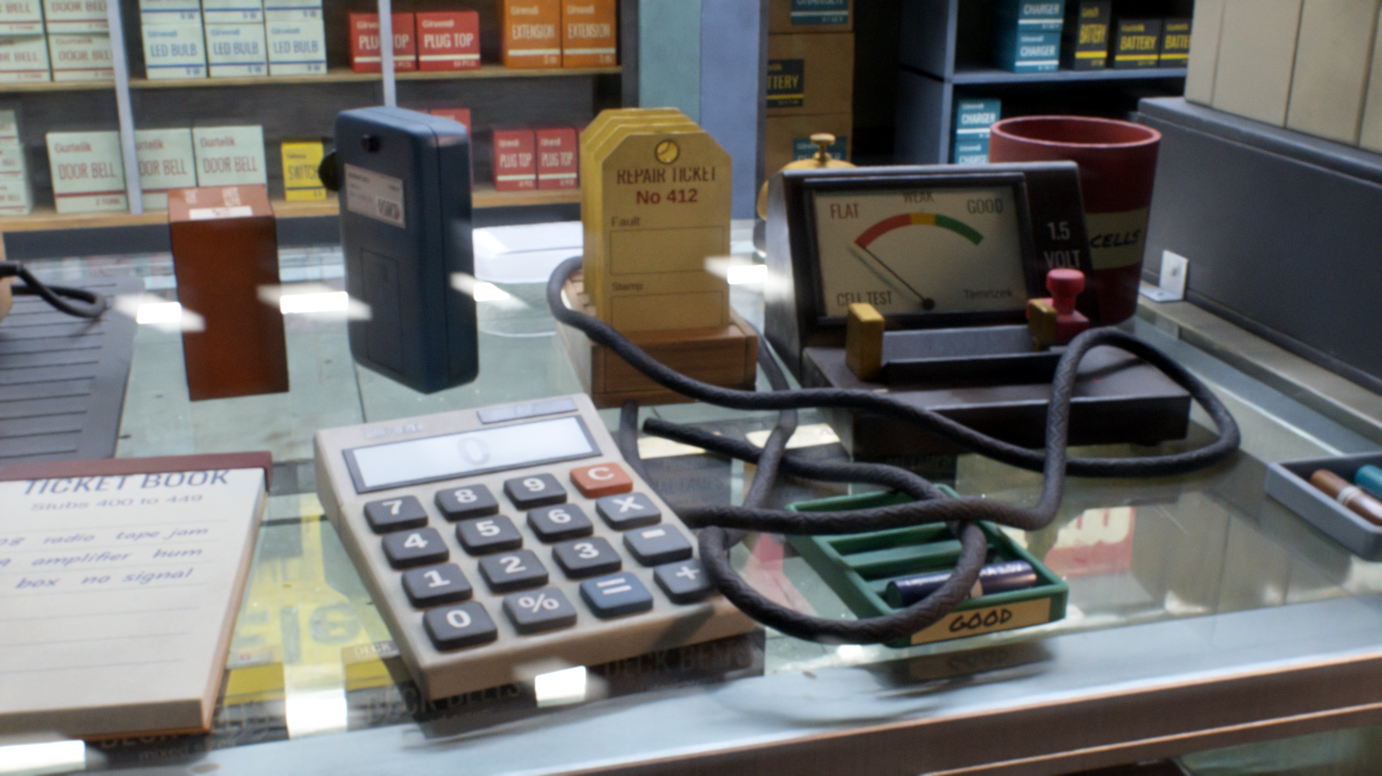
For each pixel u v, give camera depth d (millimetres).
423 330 692
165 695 436
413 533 517
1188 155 852
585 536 527
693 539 528
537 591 484
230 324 691
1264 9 808
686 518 543
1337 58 756
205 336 689
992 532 541
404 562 502
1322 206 746
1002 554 535
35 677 445
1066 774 710
